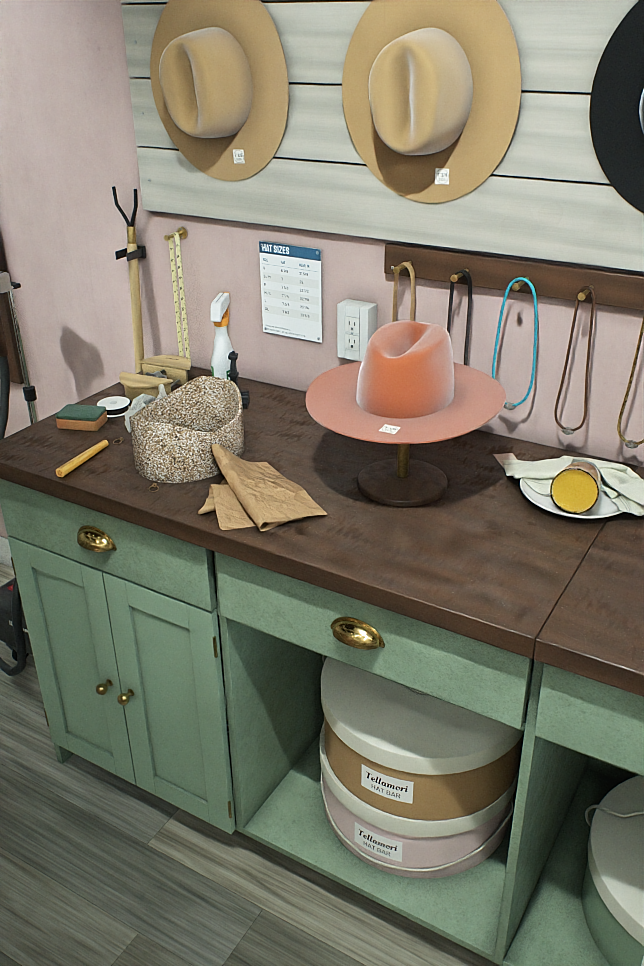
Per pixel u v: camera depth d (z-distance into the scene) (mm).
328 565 1442
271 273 1985
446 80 1500
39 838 2087
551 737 1367
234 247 2016
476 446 1813
